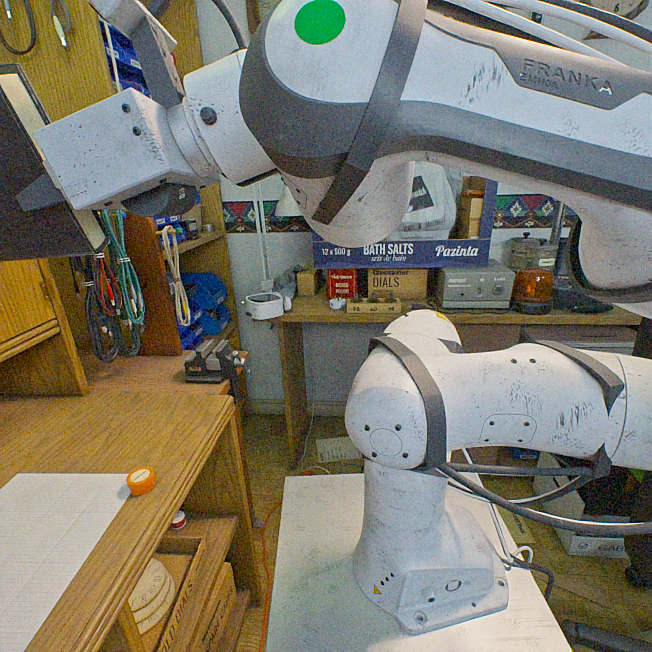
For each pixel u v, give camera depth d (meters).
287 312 1.194
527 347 0.381
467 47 0.173
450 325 0.480
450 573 0.490
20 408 0.780
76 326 1.085
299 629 0.491
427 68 0.169
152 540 0.502
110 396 0.813
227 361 0.882
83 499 0.550
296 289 1.433
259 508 1.346
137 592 0.721
